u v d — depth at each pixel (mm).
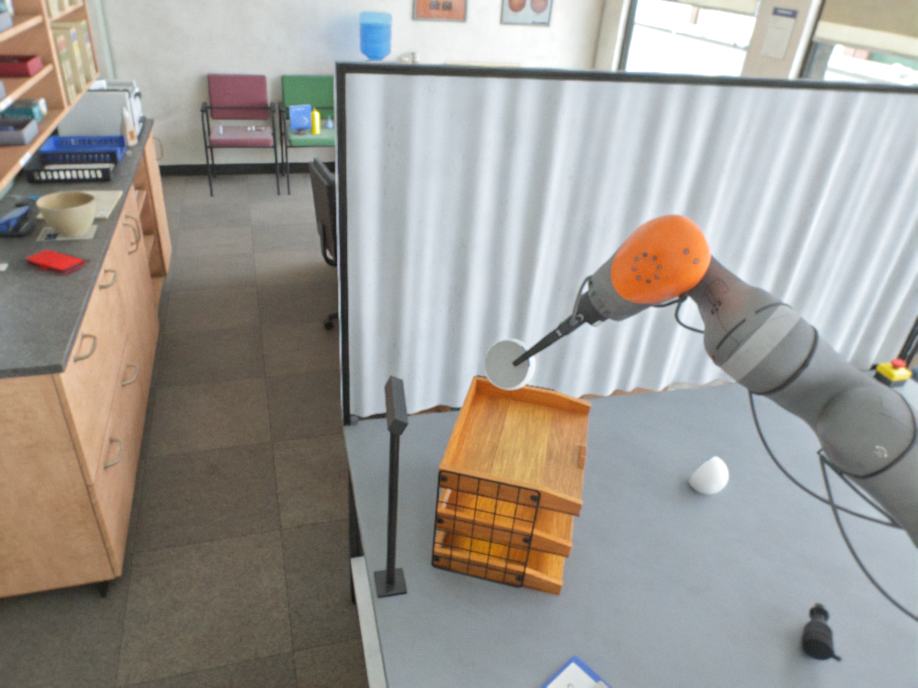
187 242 4452
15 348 1655
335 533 2368
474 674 1180
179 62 5178
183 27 5060
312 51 5415
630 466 1698
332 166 5965
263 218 4917
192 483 2529
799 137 1675
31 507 1818
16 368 1586
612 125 1523
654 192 1646
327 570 2226
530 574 1326
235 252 4366
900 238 1932
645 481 1653
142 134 3419
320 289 3993
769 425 1894
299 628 2031
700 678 1202
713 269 1076
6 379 1603
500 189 1551
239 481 2556
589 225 1650
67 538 1909
